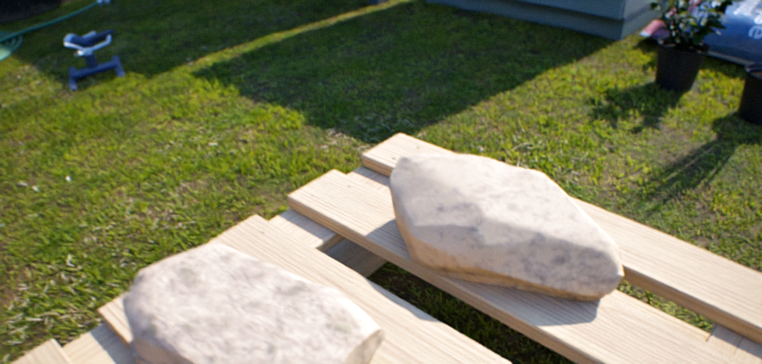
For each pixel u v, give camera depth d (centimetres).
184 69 157.5
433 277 61.9
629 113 119.7
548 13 168.5
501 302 57.2
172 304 46.7
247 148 115.5
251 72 152.9
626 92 128.3
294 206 75.5
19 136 132.0
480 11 185.3
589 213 68.3
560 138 112.5
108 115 135.3
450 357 52.1
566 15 164.8
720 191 94.9
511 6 176.1
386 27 177.4
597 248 52.9
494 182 57.8
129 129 129.9
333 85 141.1
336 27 180.9
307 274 62.5
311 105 132.2
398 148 83.8
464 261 55.8
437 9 191.1
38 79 165.2
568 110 122.6
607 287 53.7
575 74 138.0
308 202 73.8
